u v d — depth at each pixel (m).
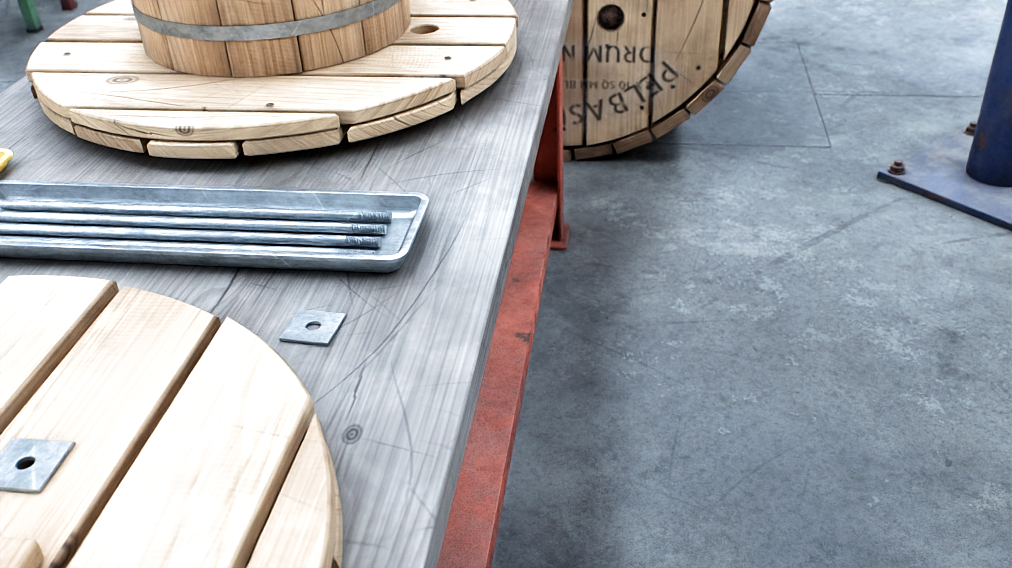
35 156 1.044
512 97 1.128
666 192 1.794
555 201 1.579
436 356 0.724
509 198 0.925
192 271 0.837
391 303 0.785
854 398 1.297
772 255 1.600
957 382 1.316
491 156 1.002
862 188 1.778
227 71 1.071
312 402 0.639
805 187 1.790
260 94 1.032
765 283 1.533
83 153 1.046
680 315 1.470
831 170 1.842
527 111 1.093
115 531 0.544
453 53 1.113
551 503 1.161
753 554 1.085
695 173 1.853
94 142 1.023
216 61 1.068
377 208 0.901
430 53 1.116
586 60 1.790
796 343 1.402
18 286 0.761
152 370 0.665
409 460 0.633
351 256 0.806
